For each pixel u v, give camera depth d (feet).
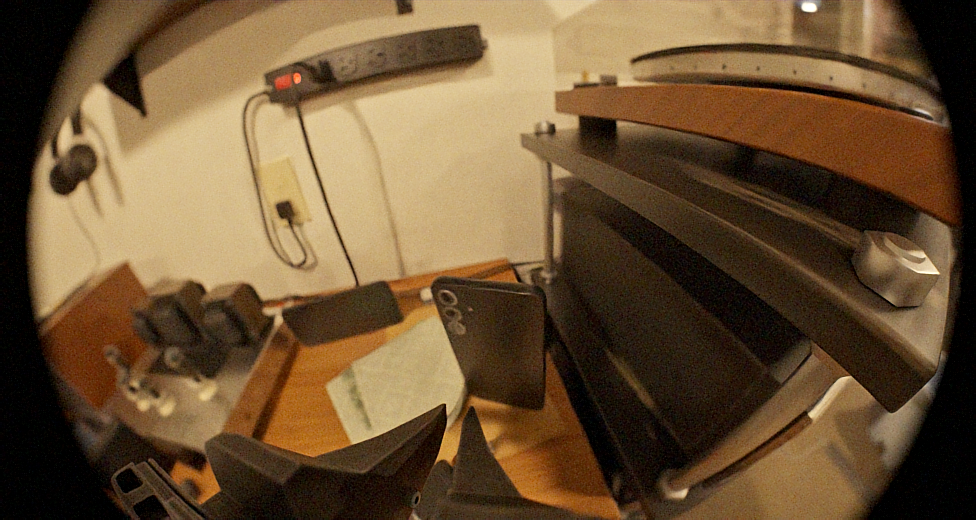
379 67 0.959
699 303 0.472
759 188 0.327
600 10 1.064
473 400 0.808
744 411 0.337
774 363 0.305
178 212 1.039
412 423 0.258
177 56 0.690
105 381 0.476
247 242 1.247
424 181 1.333
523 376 0.647
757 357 0.327
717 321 0.421
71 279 0.818
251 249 1.272
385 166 1.255
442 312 0.592
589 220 0.933
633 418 0.649
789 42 1.210
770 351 0.326
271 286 1.410
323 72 0.870
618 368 0.818
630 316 0.753
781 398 0.208
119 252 0.969
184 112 0.833
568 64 1.183
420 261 1.544
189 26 0.648
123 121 0.685
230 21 0.724
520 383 0.672
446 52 0.990
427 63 0.998
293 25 0.838
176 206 1.021
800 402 0.180
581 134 0.877
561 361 1.565
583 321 1.041
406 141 1.221
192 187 1.014
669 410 0.574
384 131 1.176
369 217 1.357
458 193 1.400
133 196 0.884
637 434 0.603
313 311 0.990
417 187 1.339
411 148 1.242
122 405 0.429
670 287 0.558
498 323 0.554
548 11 1.041
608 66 1.215
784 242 0.197
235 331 0.779
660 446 0.553
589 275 1.014
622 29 1.125
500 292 0.503
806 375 0.177
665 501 0.419
